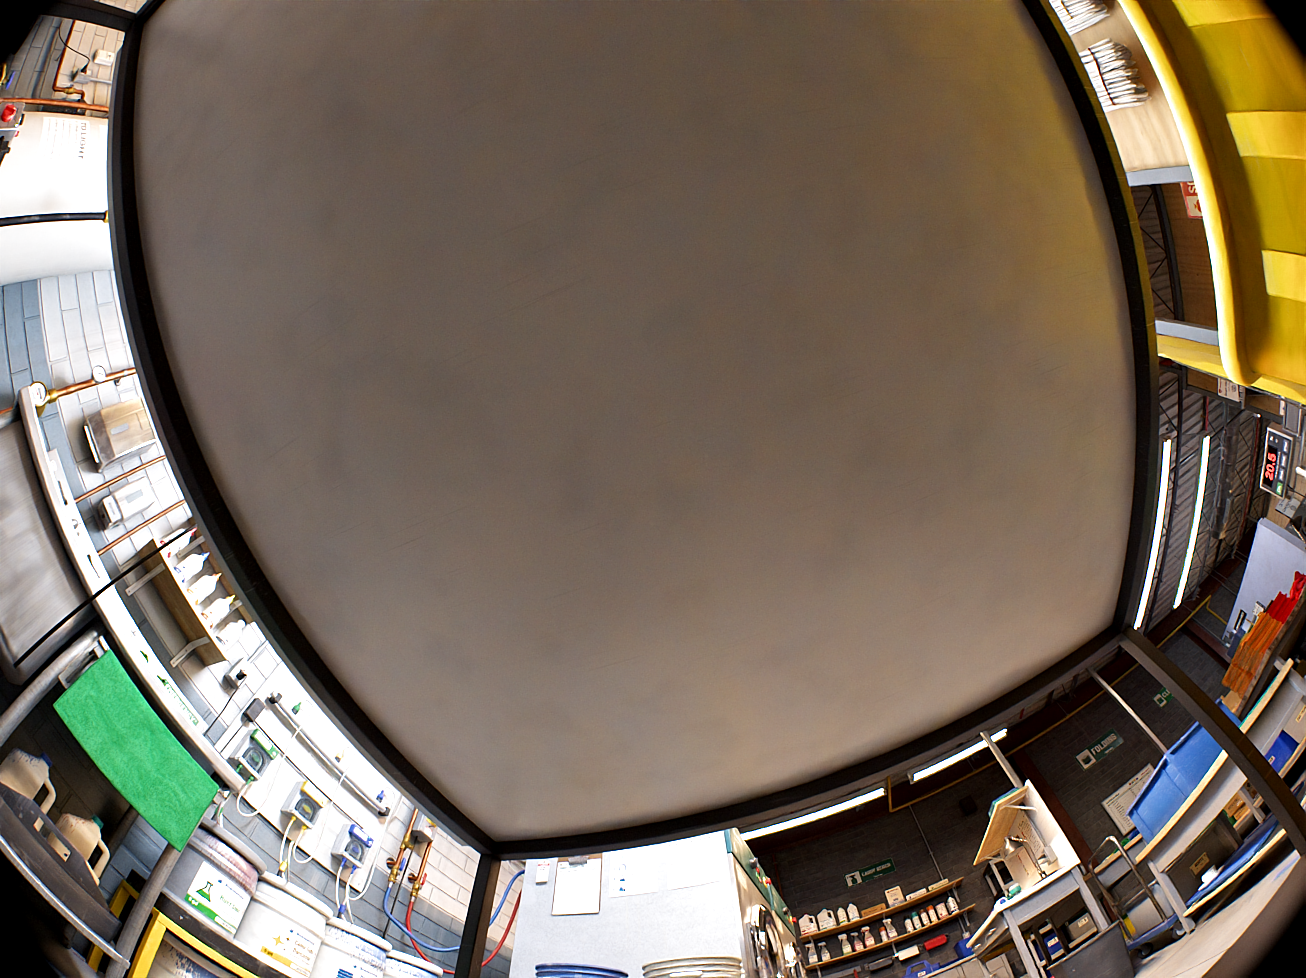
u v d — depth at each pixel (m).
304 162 0.334
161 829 0.394
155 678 0.606
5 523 0.288
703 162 0.365
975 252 0.389
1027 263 0.390
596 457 0.455
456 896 1.734
